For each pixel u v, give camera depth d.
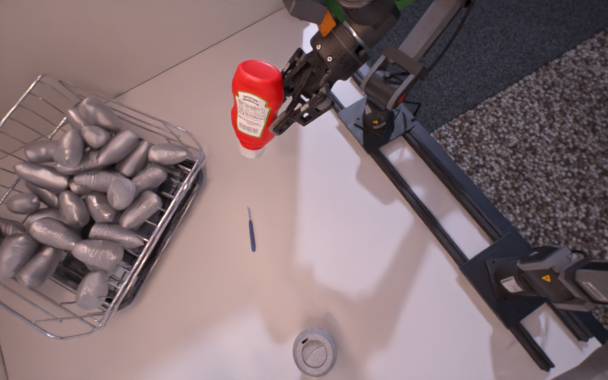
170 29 0.788
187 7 0.765
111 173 0.636
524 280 0.523
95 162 0.637
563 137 1.657
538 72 1.800
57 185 0.643
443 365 0.588
